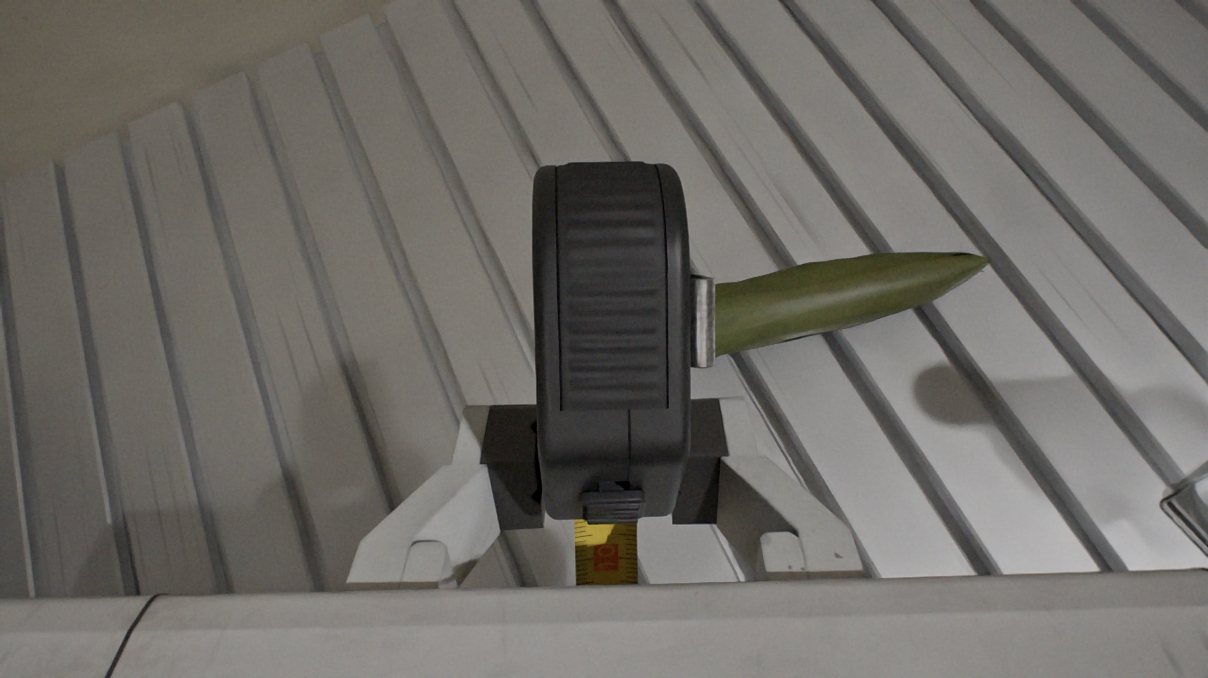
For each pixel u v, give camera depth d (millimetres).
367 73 497
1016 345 369
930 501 348
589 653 90
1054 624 90
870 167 418
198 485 407
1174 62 417
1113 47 426
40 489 413
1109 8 437
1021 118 417
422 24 508
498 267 440
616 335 104
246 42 568
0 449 426
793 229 410
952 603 93
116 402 427
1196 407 346
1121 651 87
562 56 495
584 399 105
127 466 411
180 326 441
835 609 93
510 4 503
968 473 349
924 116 426
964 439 355
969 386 376
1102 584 95
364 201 457
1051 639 89
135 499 403
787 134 448
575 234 103
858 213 413
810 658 88
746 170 428
